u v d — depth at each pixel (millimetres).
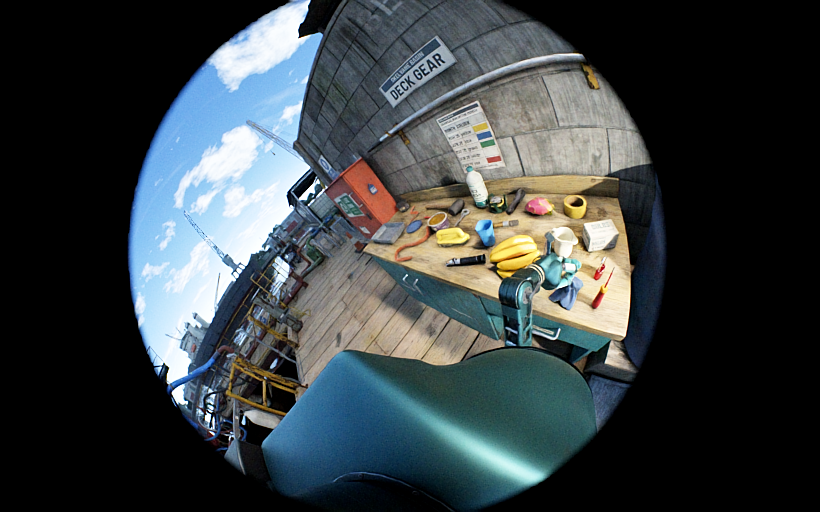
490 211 764
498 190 802
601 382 318
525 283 290
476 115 592
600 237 283
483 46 293
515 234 594
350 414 56
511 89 392
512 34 175
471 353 1097
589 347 283
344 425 52
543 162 543
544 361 57
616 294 206
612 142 207
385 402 54
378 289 2354
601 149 274
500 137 611
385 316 1918
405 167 1234
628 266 198
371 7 242
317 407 66
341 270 3576
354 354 88
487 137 650
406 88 660
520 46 205
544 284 326
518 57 254
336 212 4679
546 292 383
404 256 961
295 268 7000
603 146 257
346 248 4340
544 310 357
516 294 288
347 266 3523
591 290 278
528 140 522
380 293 2268
